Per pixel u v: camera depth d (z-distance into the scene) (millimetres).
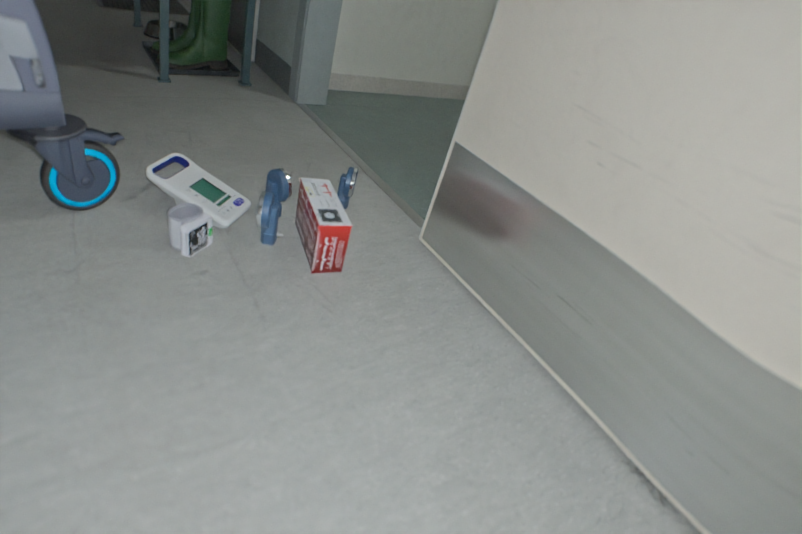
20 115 709
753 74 491
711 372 564
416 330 832
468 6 2053
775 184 485
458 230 955
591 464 676
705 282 559
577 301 734
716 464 575
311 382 684
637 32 581
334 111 1745
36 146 755
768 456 532
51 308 678
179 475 528
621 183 642
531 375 807
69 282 730
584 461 678
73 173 824
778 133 480
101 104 1329
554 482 637
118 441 541
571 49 672
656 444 643
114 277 765
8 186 899
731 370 544
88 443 529
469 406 717
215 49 1781
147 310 724
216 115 1443
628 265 650
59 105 738
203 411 605
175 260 837
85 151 824
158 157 1137
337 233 852
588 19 638
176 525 481
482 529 559
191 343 692
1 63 656
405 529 539
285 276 872
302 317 791
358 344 769
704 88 525
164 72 1575
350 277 917
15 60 671
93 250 806
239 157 1239
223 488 529
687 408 597
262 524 506
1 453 500
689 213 564
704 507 597
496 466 639
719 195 529
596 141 665
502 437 683
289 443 597
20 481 481
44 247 781
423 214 1219
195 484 524
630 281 651
